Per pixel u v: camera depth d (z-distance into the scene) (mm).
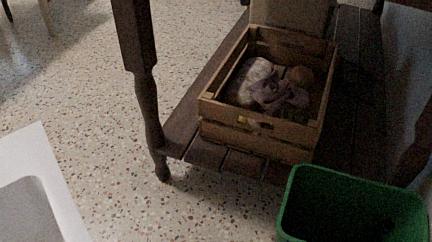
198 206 914
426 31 790
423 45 798
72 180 977
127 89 1299
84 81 1346
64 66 1435
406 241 537
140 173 999
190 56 1464
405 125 819
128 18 577
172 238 842
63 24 1751
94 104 1236
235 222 875
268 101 904
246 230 857
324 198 638
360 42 1241
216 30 1636
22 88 1325
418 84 782
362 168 791
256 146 799
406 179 583
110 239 837
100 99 1257
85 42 1586
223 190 952
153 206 914
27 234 534
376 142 853
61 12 1875
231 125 840
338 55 1066
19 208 503
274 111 855
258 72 975
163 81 1332
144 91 711
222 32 1620
